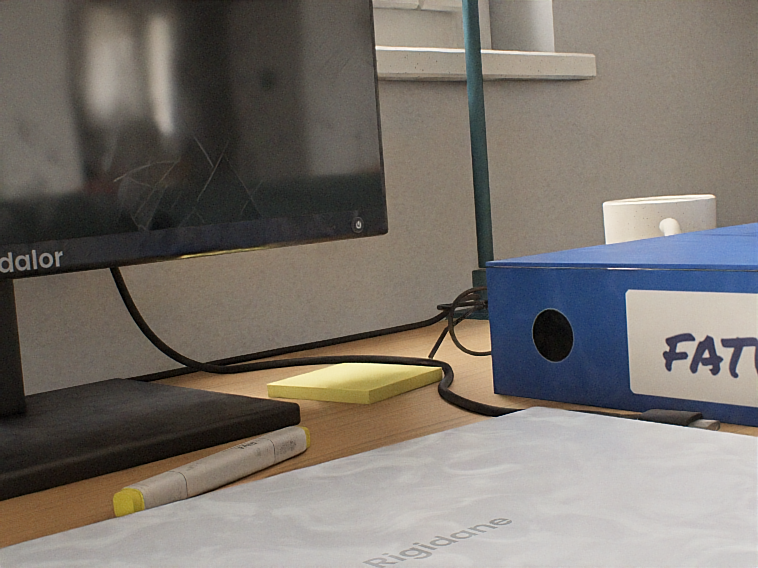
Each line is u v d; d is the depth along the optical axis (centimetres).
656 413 53.3
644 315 57.7
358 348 87.6
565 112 120.0
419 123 105.2
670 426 46.9
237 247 68.5
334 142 73.5
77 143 61.1
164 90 64.7
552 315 62.2
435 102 106.6
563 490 38.8
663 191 132.9
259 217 69.5
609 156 125.5
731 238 69.9
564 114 119.9
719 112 141.1
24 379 79.0
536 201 117.0
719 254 59.5
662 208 81.5
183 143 65.7
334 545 34.7
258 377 77.6
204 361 89.3
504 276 64.5
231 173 68.0
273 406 60.7
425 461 44.0
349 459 45.2
